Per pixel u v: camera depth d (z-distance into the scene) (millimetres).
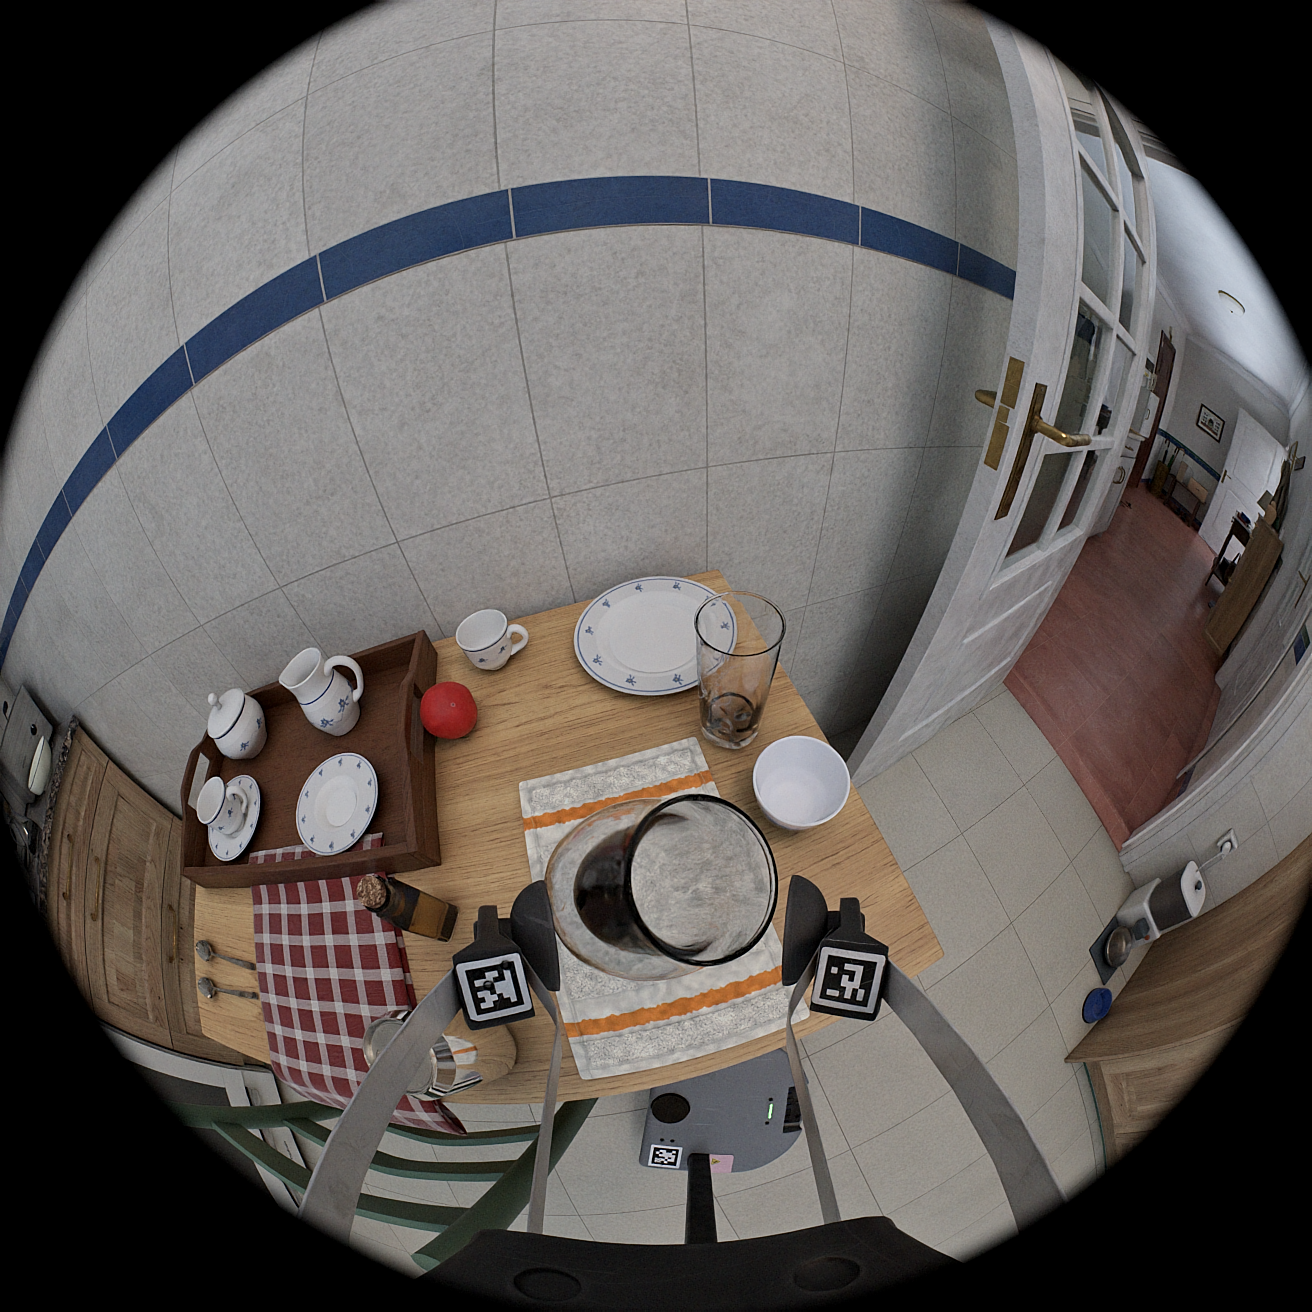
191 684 416
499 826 361
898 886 299
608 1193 341
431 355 328
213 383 217
